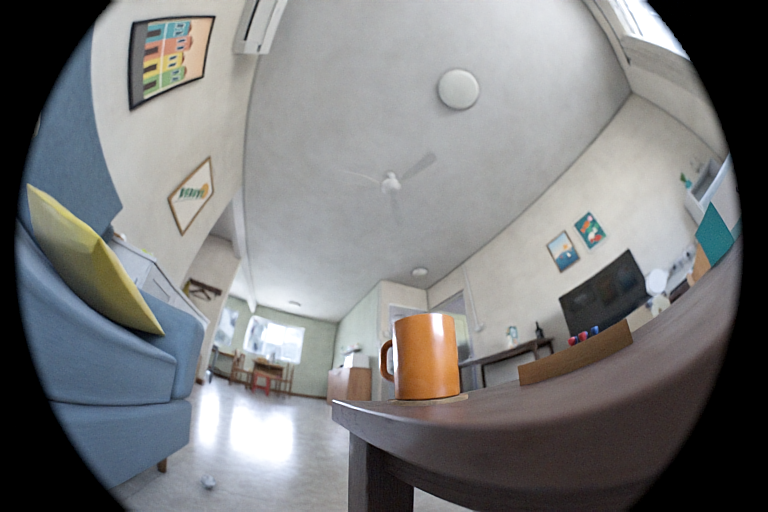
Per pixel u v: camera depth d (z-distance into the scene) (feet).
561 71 3.289
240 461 1.360
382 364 0.843
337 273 13.197
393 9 2.962
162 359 0.809
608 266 3.687
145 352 0.618
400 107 5.505
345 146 6.637
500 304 8.595
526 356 6.323
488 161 6.787
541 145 5.809
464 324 13.855
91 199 0.614
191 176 3.657
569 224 6.079
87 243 0.261
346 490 1.307
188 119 2.646
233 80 3.426
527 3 1.801
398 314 18.861
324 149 6.699
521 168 6.796
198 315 3.422
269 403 7.540
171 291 2.263
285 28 3.177
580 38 1.883
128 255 1.475
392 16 3.151
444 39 3.599
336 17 3.130
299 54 3.961
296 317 20.079
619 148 3.616
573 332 4.292
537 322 6.205
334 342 20.358
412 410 0.408
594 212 4.975
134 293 0.653
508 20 2.573
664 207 1.944
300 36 3.488
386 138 6.398
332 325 21.415
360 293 15.402
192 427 1.652
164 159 2.450
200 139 3.467
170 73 1.373
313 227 9.878
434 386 0.558
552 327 5.744
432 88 4.922
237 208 7.936
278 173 7.387
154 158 2.129
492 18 2.687
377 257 11.744
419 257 11.690
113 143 0.955
